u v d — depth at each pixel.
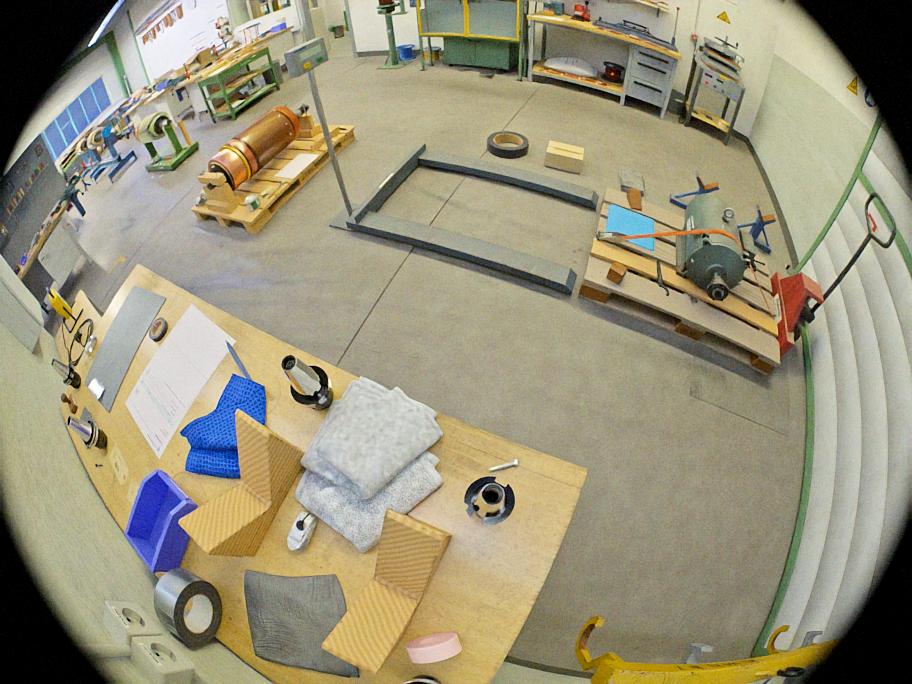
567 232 1.958
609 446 1.383
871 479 0.568
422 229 1.897
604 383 1.518
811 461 1.124
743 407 1.402
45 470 0.297
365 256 1.924
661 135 2.632
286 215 2.165
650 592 1.062
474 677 0.352
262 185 2.180
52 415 0.491
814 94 1.071
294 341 1.685
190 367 0.608
